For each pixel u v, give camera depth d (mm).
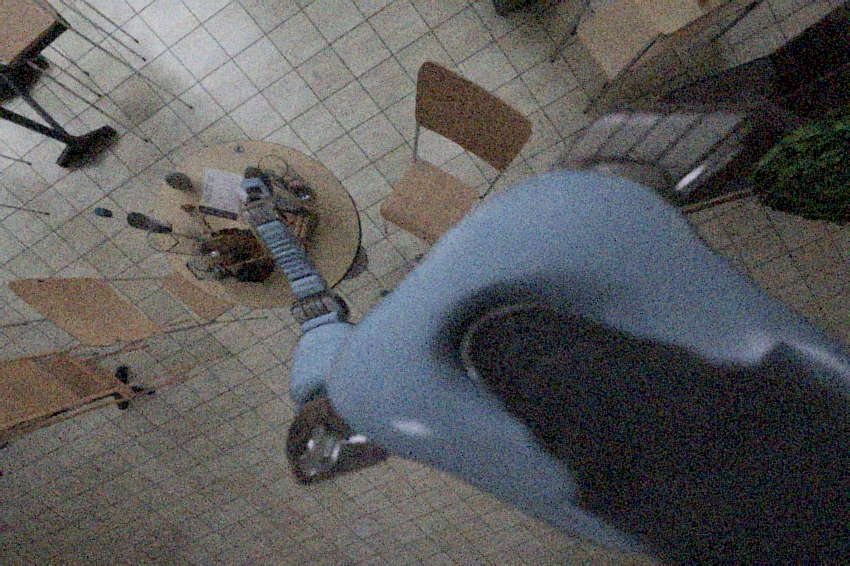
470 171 1341
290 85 1273
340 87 1271
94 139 1315
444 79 576
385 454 198
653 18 842
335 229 716
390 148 1325
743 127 115
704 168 125
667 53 1211
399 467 1756
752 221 1364
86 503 1886
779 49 954
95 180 1392
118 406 1657
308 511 1857
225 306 1070
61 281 776
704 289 96
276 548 1941
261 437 1728
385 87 1266
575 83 1245
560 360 57
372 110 1289
